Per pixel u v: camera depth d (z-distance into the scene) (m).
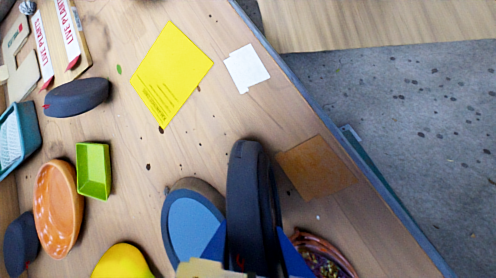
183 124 0.248
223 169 0.217
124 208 0.278
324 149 0.174
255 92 0.210
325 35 0.307
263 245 0.118
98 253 0.292
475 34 0.233
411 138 0.725
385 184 0.548
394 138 0.747
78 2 0.399
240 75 0.219
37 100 0.433
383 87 0.779
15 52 0.509
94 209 0.307
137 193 0.270
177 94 0.255
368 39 0.281
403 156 0.730
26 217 0.369
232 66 0.223
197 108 0.241
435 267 0.137
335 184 0.168
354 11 0.293
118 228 0.279
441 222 0.668
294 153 0.185
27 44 0.490
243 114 0.213
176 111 0.253
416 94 0.732
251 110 0.209
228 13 0.235
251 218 0.126
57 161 0.334
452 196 0.663
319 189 0.173
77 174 0.307
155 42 0.284
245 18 0.227
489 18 0.230
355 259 0.157
